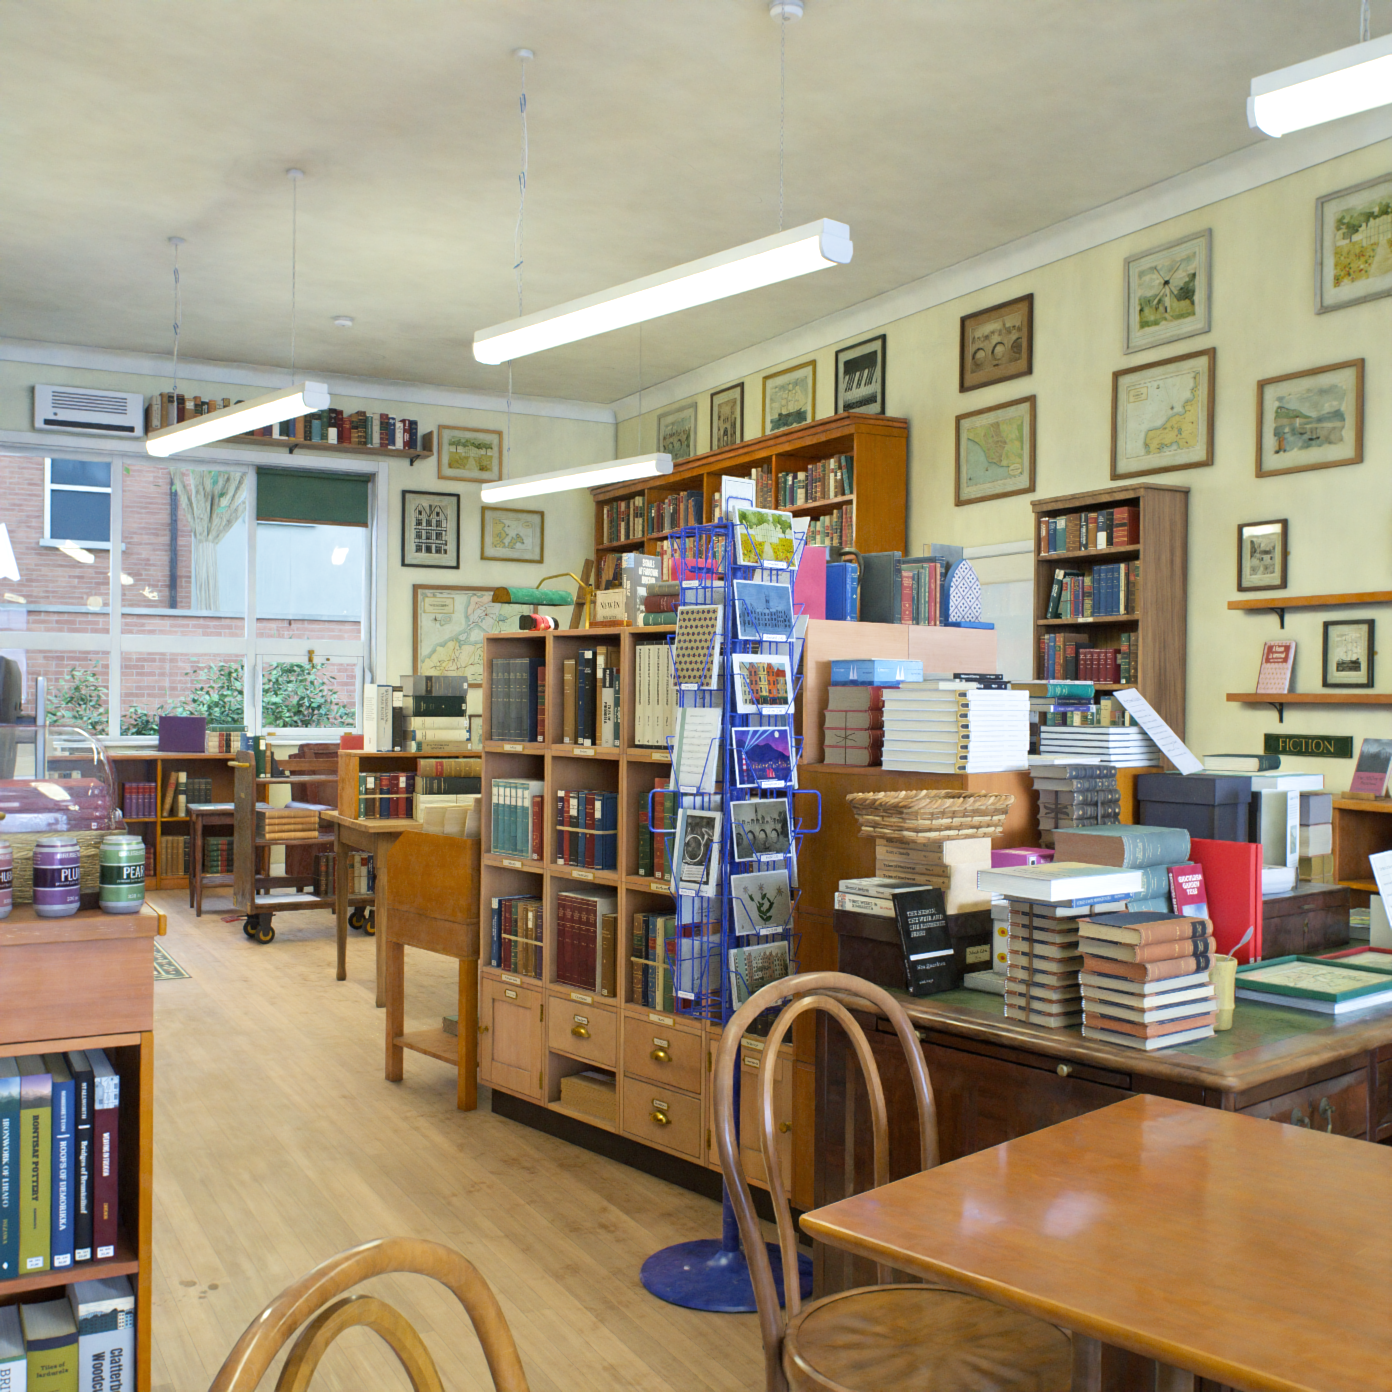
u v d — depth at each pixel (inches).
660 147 241.32
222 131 236.40
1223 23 194.99
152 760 388.46
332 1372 112.63
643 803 160.62
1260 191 242.24
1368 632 222.85
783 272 165.99
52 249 301.00
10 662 126.20
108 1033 89.53
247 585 414.29
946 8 191.57
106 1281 93.77
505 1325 47.55
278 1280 130.07
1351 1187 68.46
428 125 232.99
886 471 323.26
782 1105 142.81
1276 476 239.03
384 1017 235.41
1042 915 96.27
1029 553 291.62
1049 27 196.68
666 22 196.40
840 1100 107.89
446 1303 125.56
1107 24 195.63
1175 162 245.62
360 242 294.13
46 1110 88.85
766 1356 77.79
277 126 234.06
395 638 429.53
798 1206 138.65
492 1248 138.09
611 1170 161.04
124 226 285.53
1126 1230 62.62
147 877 379.91
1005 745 128.92
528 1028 175.52
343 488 425.58
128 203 271.97
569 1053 169.11
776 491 350.02
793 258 163.14
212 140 240.32
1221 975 95.02
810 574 143.92
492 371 411.07
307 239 292.54
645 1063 158.54
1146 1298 55.53
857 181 256.29
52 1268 88.97
